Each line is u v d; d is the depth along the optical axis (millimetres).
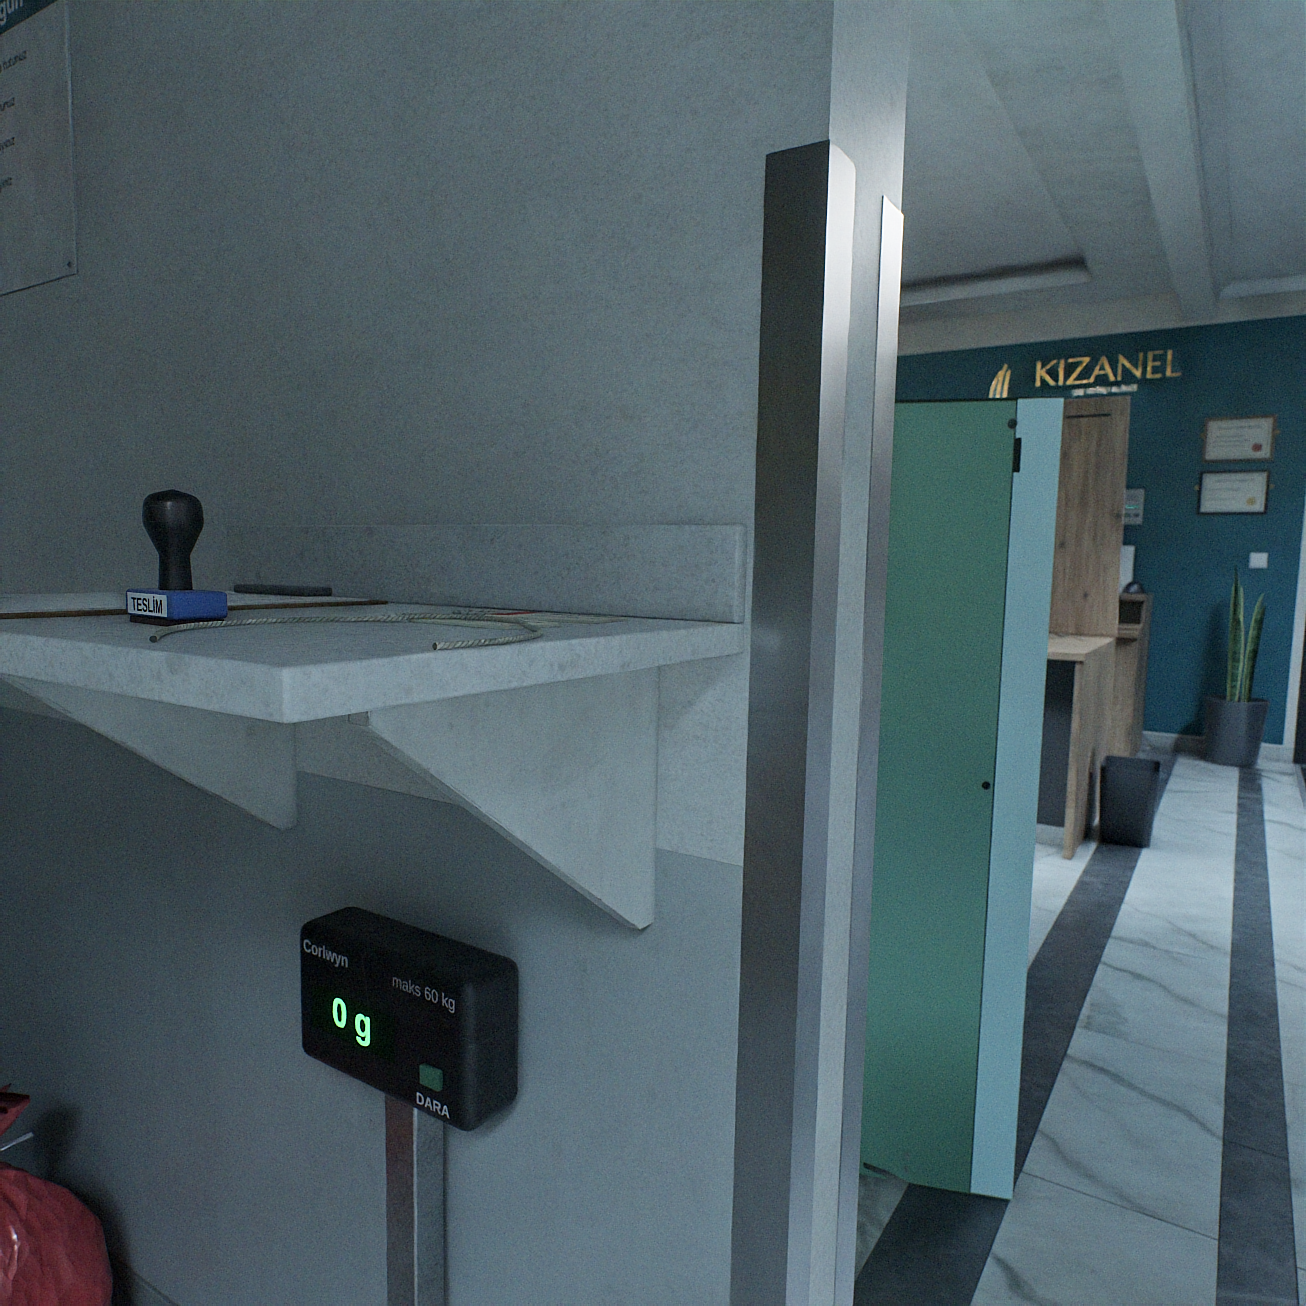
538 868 789
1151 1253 1398
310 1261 1007
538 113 732
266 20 896
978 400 1405
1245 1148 1658
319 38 858
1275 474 5029
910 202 4410
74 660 431
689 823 706
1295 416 4963
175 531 525
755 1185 697
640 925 713
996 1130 1501
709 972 705
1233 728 4912
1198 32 2643
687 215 668
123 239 1054
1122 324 5367
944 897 1488
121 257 1059
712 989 705
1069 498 3943
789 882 663
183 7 963
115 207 1058
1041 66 2917
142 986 1152
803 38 612
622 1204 768
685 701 700
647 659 560
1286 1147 1664
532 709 584
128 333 1063
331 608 733
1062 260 5189
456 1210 876
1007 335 5705
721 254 656
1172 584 5330
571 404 736
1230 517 5155
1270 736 5131
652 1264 755
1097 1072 1899
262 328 934
